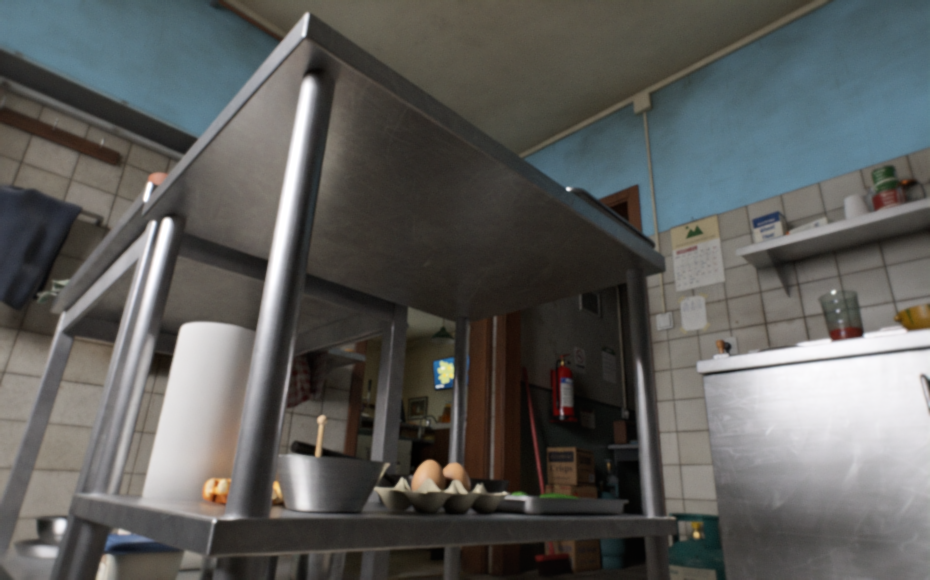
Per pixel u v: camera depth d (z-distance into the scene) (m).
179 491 0.627
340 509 0.488
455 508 0.600
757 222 2.343
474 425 3.363
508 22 2.761
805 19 2.603
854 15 2.445
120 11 2.296
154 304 0.770
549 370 3.922
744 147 2.644
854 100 2.343
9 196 1.775
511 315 3.554
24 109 1.969
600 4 2.638
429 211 0.776
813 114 2.450
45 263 1.833
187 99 2.419
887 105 2.247
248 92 0.566
